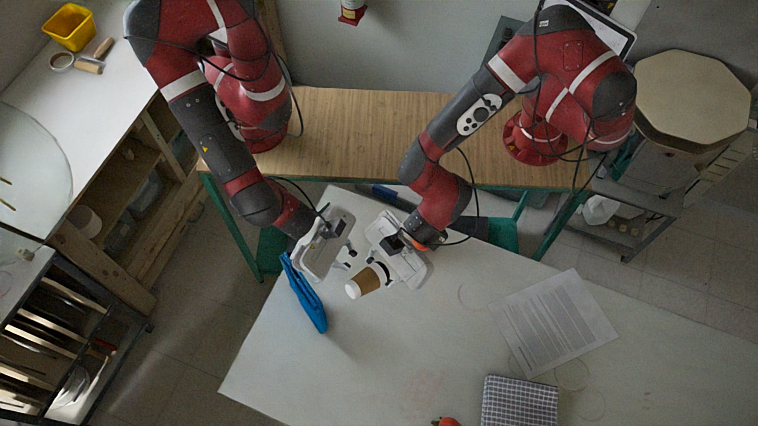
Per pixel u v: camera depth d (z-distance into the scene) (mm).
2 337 2087
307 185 2894
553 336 1456
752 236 2774
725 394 1393
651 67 2016
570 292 1512
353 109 1832
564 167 1732
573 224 2620
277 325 1465
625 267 2693
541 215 2821
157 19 991
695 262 2708
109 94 2012
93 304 2049
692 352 1440
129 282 2314
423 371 1412
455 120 1140
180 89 1031
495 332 1460
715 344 1450
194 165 2497
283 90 1333
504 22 2240
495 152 1757
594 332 1461
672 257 2719
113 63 2080
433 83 2772
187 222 2666
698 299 2621
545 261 2704
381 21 2548
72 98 2002
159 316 2565
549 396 1319
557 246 2742
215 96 1070
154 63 1016
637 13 2026
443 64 2630
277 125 1426
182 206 2595
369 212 1623
